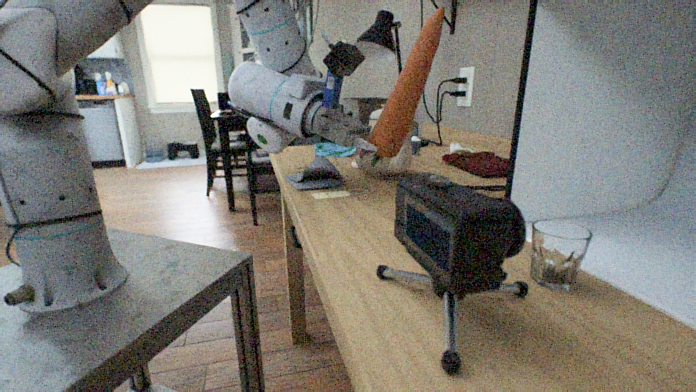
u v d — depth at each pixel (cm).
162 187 363.2
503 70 91.8
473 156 88.8
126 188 361.6
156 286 62.3
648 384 23.3
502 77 92.4
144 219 273.0
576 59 44.7
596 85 46.5
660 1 45.3
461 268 23.8
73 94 56.4
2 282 64.5
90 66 472.1
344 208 58.5
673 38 47.4
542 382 23.6
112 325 52.1
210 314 155.9
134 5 49.1
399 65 113.6
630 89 48.1
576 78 45.5
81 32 46.0
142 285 62.7
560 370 24.6
